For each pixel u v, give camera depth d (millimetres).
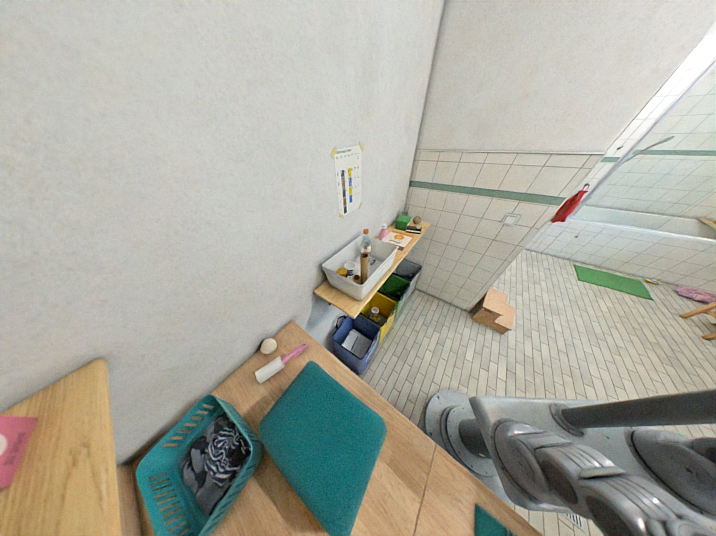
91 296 322
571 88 767
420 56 859
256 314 663
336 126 617
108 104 262
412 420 1186
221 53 333
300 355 718
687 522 256
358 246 1080
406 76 832
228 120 379
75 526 200
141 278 367
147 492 399
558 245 2391
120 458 474
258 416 570
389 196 1222
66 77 232
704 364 1358
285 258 670
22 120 221
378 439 440
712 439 392
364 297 844
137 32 259
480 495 429
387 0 582
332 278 859
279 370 658
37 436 264
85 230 289
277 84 426
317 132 566
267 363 699
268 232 566
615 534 288
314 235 751
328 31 472
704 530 248
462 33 859
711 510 400
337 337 1374
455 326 1713
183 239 398
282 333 800
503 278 2193
